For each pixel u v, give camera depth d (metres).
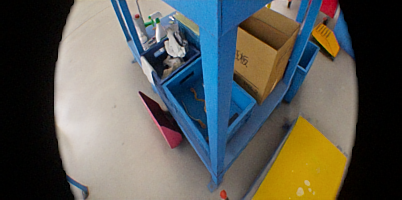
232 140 0.668
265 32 0.767
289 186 0.613
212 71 0.207
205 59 0.207
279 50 0.528
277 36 0.725
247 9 0.163
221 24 0.146
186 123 0.672
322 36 1.163
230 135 0.624
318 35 1.193
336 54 1.191
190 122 0.596
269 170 0.661
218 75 0.202
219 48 0.172
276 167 0.664
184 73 0.771
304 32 0.596
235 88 0.692
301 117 0.791
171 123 0.925
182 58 0.948
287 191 0.603
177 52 0.866
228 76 0.224
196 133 0.568
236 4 0.145
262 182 0.636
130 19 0.733
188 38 0.940
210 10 0.140
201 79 0.877
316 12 0.513
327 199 0.550
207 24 0.155
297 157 0.677
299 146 0.705
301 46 0.638
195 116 0.741
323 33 1.182
